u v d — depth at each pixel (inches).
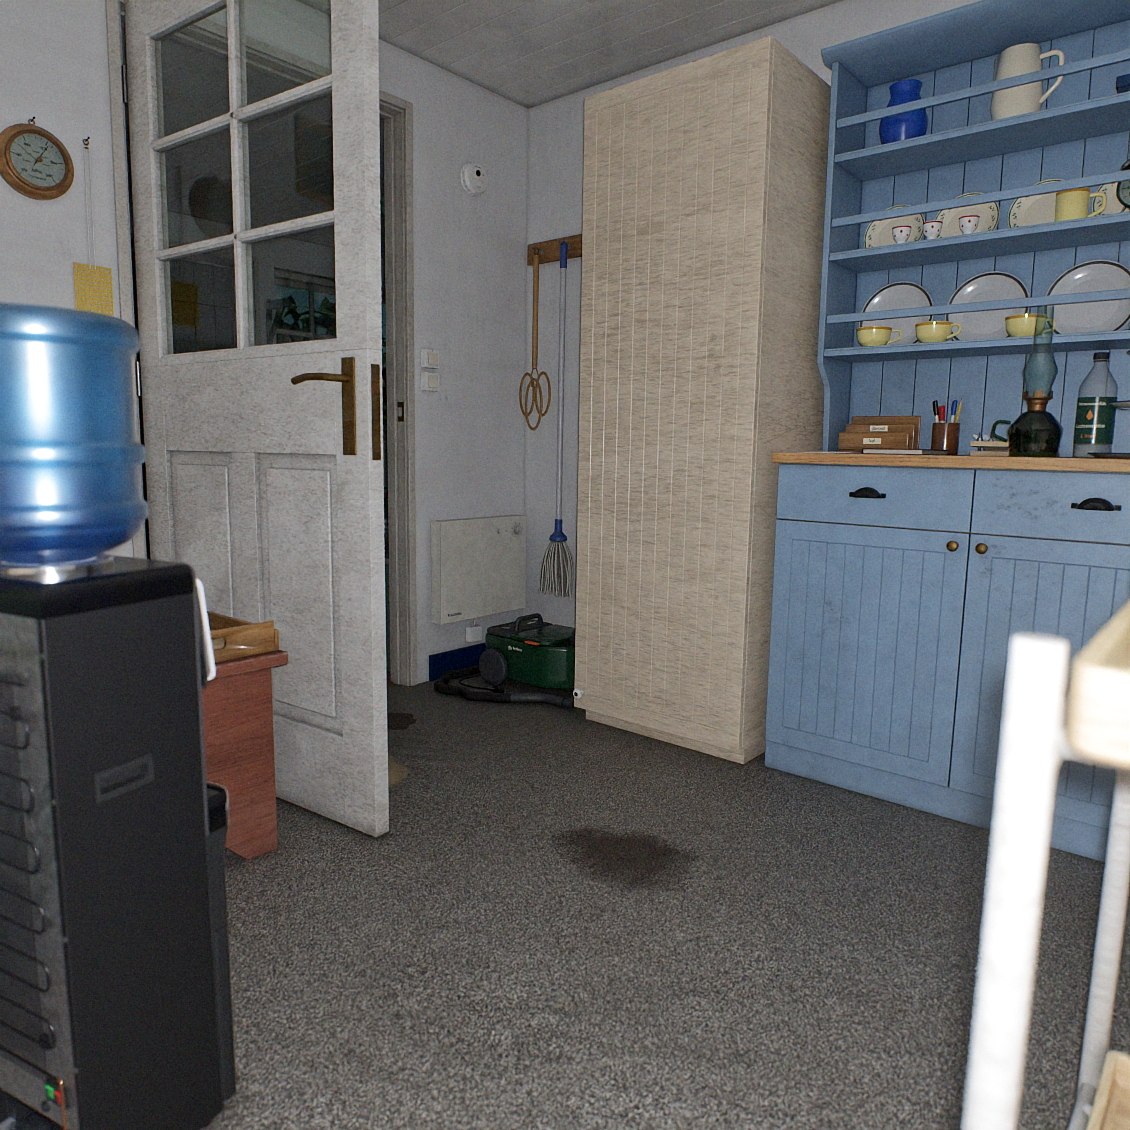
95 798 34.20
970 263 86.72
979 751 75.25
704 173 84.98
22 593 32.09
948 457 73.93
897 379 92.79
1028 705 14.22
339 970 53.97
